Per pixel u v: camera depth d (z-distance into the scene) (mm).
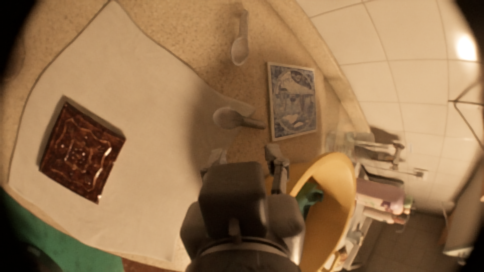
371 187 567
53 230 239
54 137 161
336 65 412
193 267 54
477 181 307
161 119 254
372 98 473
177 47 253
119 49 205
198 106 284
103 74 198
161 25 233
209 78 289
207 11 270
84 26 167
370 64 377
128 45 211
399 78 353
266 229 65
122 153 226
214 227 64
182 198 283
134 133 234
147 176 249
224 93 308
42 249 210
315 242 430
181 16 247
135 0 202
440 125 364
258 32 333
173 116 263
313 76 430
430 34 206
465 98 235
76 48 168
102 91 201
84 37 171
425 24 198
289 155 414
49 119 159
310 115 435
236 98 322
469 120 262
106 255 316
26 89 129
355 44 353
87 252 288
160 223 264
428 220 997
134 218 240
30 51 120
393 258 1063
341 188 423
